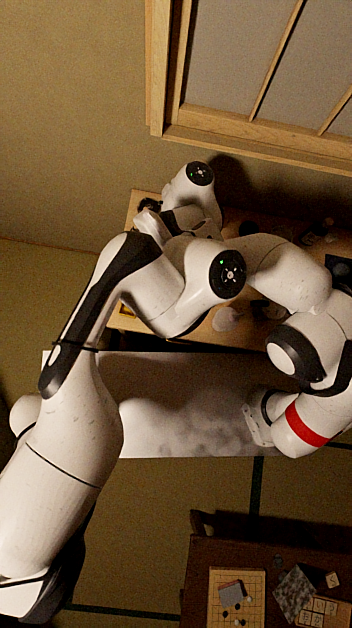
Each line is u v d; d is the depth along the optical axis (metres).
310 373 0.491
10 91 0.690
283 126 0.698
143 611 1.406
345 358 0.493
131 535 1.457
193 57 0.586
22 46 0.582
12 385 1.528
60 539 0.295
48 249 1.667
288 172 0.813
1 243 1.650
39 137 0.826
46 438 0.311
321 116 0.669
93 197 1.093
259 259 0.528
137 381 1.043
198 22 0.526
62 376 0.320
